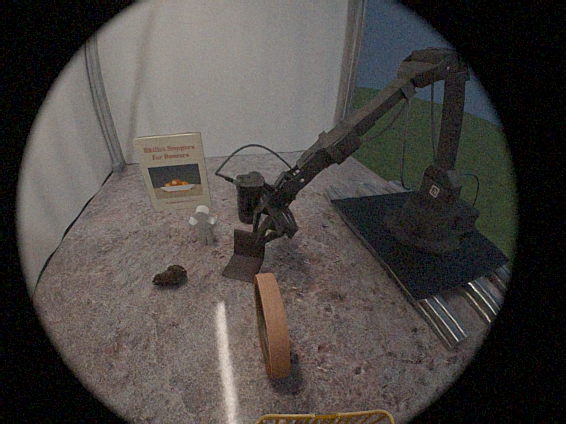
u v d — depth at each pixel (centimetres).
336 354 35.9
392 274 45.1
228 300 44.6
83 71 71.7
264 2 78.3
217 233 62.0
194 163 64.6
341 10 85.1
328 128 117.4
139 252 55.1
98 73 75.8
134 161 104.4
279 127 111.4
